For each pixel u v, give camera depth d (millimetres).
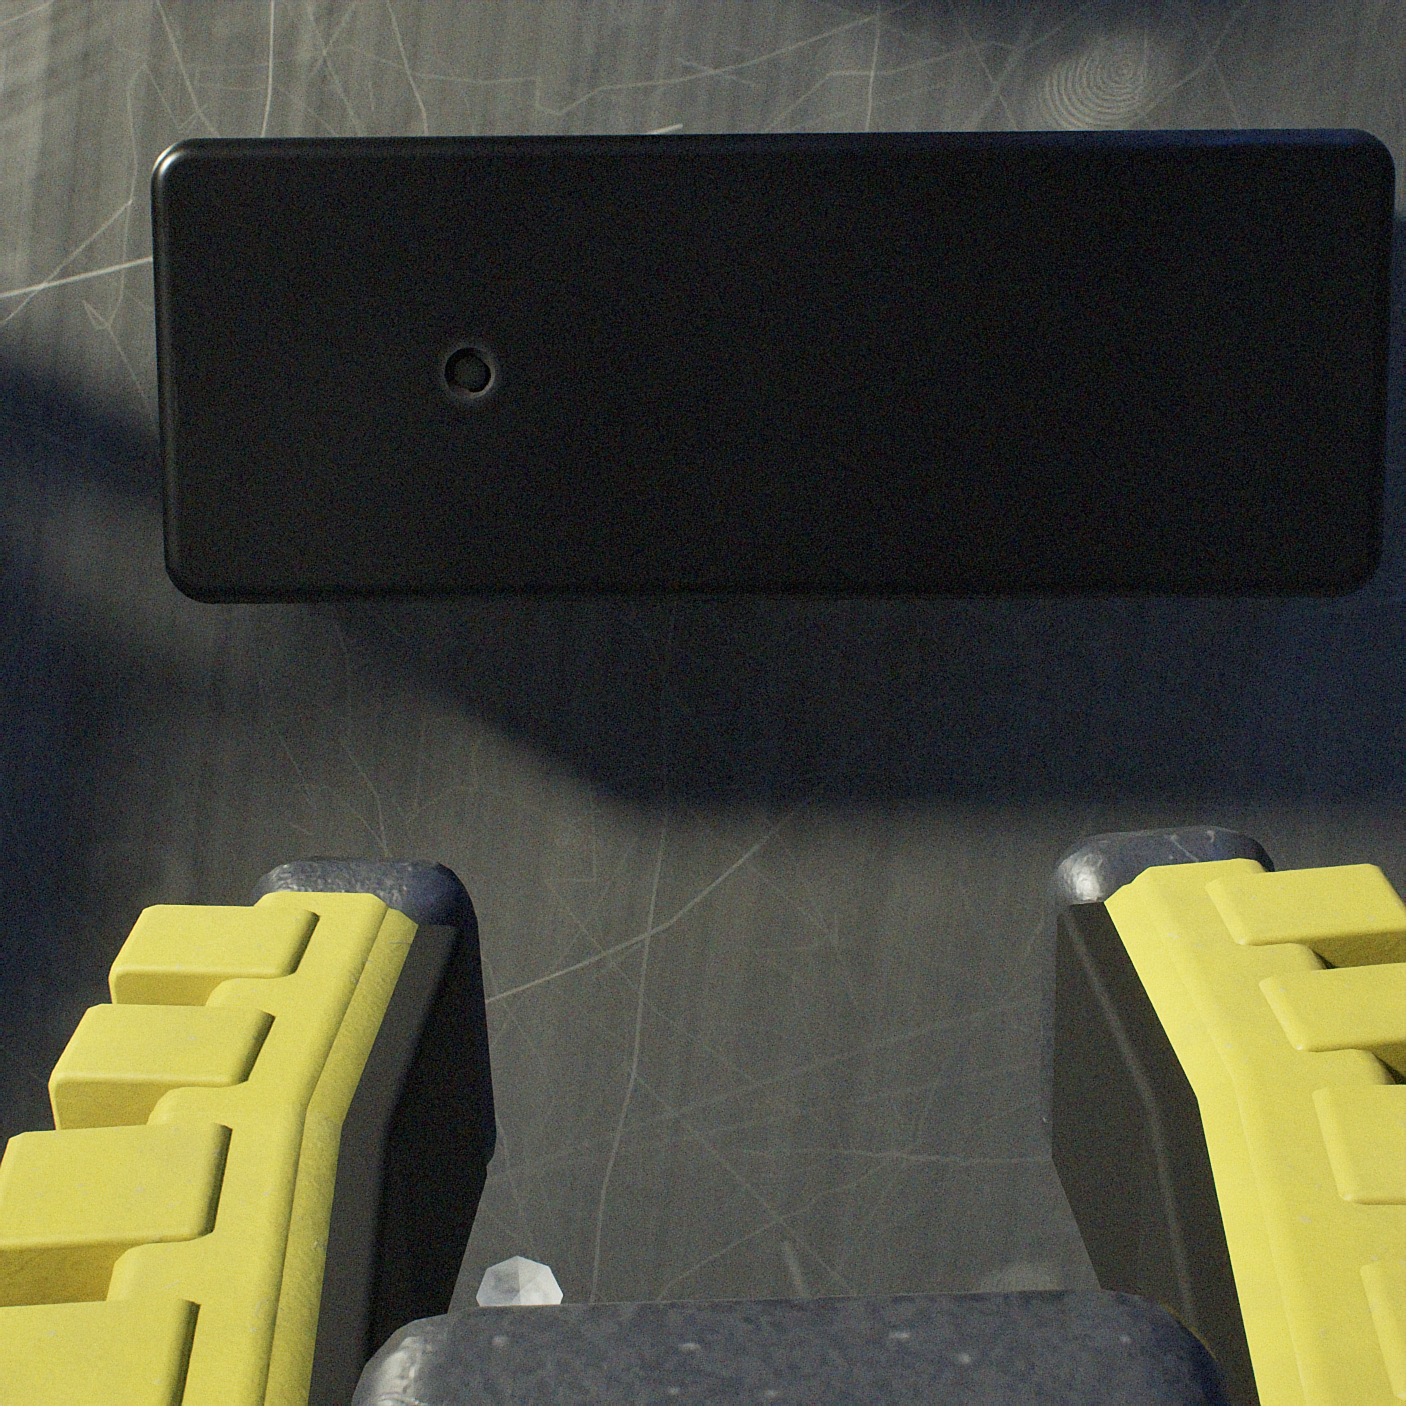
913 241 249
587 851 291
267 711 289
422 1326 70
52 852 292
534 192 248
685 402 251
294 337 251
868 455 252
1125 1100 143
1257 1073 138
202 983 151
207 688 289
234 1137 137
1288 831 290
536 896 292
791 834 290
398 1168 141
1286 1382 118
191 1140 136
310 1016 147
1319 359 250
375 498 253
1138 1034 144
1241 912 151
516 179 248
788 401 251
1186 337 250
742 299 250
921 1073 294
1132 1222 144
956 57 277
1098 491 252
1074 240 249
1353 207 248
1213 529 253
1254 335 250
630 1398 66
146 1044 144
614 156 248
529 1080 295
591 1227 298
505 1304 73
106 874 292
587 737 289
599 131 279
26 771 290
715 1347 68
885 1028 294
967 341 250
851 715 288
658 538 253
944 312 250
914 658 287
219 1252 128
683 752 289
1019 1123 295
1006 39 277
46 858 292
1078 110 278
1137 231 248
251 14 277
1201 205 248
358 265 250
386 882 159
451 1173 155
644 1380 67
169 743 290
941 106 278
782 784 289
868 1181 296
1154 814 290
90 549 286
